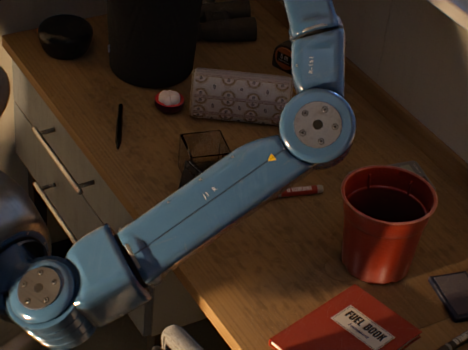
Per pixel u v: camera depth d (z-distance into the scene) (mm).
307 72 1756
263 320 1987
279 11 2763
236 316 1990
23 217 1786
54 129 2539
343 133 1729
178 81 2519
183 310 2401
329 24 1764
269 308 2011
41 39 2547
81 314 1736
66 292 1714
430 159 2392
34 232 1815
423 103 2387
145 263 1728
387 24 2426
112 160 2303
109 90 2494
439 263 2140
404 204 2111
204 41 2681
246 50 2665
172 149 2347
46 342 1761
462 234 2211
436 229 2216
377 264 2044
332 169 2338
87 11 2717
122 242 1736
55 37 2528
